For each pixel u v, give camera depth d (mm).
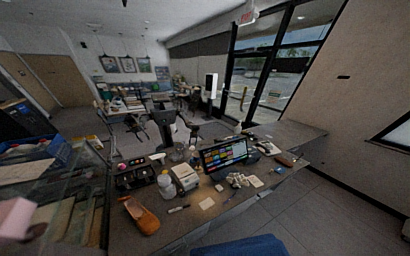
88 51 4478
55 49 3665
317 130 1670
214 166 796
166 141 2083
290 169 1022
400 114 1166
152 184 872
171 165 1041
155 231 623
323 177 1894
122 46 4790
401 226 1324
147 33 3976
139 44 4973
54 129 2907
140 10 2307
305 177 1895
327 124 1646
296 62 1739
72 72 4147
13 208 349
